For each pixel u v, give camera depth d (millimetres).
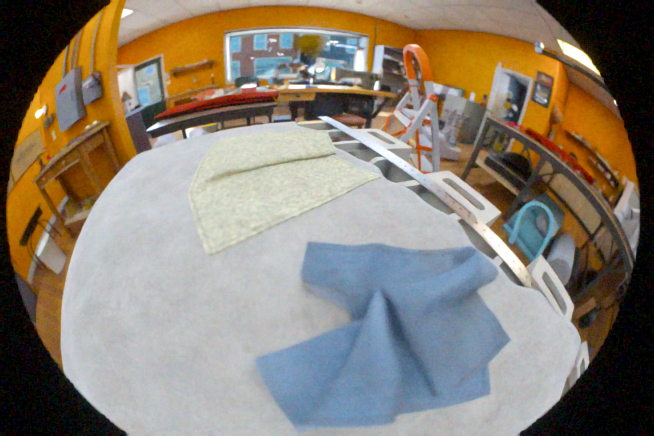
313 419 85
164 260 231
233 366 137
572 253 616
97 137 666
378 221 313
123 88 1531
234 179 414
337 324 192
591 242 994
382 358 127
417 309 157
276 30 2736
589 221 1100
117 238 230
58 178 571
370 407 86
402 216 327
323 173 447
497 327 157
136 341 122
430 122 1026
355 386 116
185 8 1059
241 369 137
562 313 128
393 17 2411
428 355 131
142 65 1942
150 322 150
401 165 501
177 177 410
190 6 1060
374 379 112
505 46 1244
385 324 160
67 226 705
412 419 82
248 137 581
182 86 2897
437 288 169
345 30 2919
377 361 127
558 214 975
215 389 109
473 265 178
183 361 126
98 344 77
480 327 161
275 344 171
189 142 591
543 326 110
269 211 321
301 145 534
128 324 135
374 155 614
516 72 1441
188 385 103
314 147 531
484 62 1971
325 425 77
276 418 95
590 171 1056
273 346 169
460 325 166
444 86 3024
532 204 944
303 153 492
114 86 594
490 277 181
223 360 140
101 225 256
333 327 189
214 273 229
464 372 113
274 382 127
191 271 226
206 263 239
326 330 186
